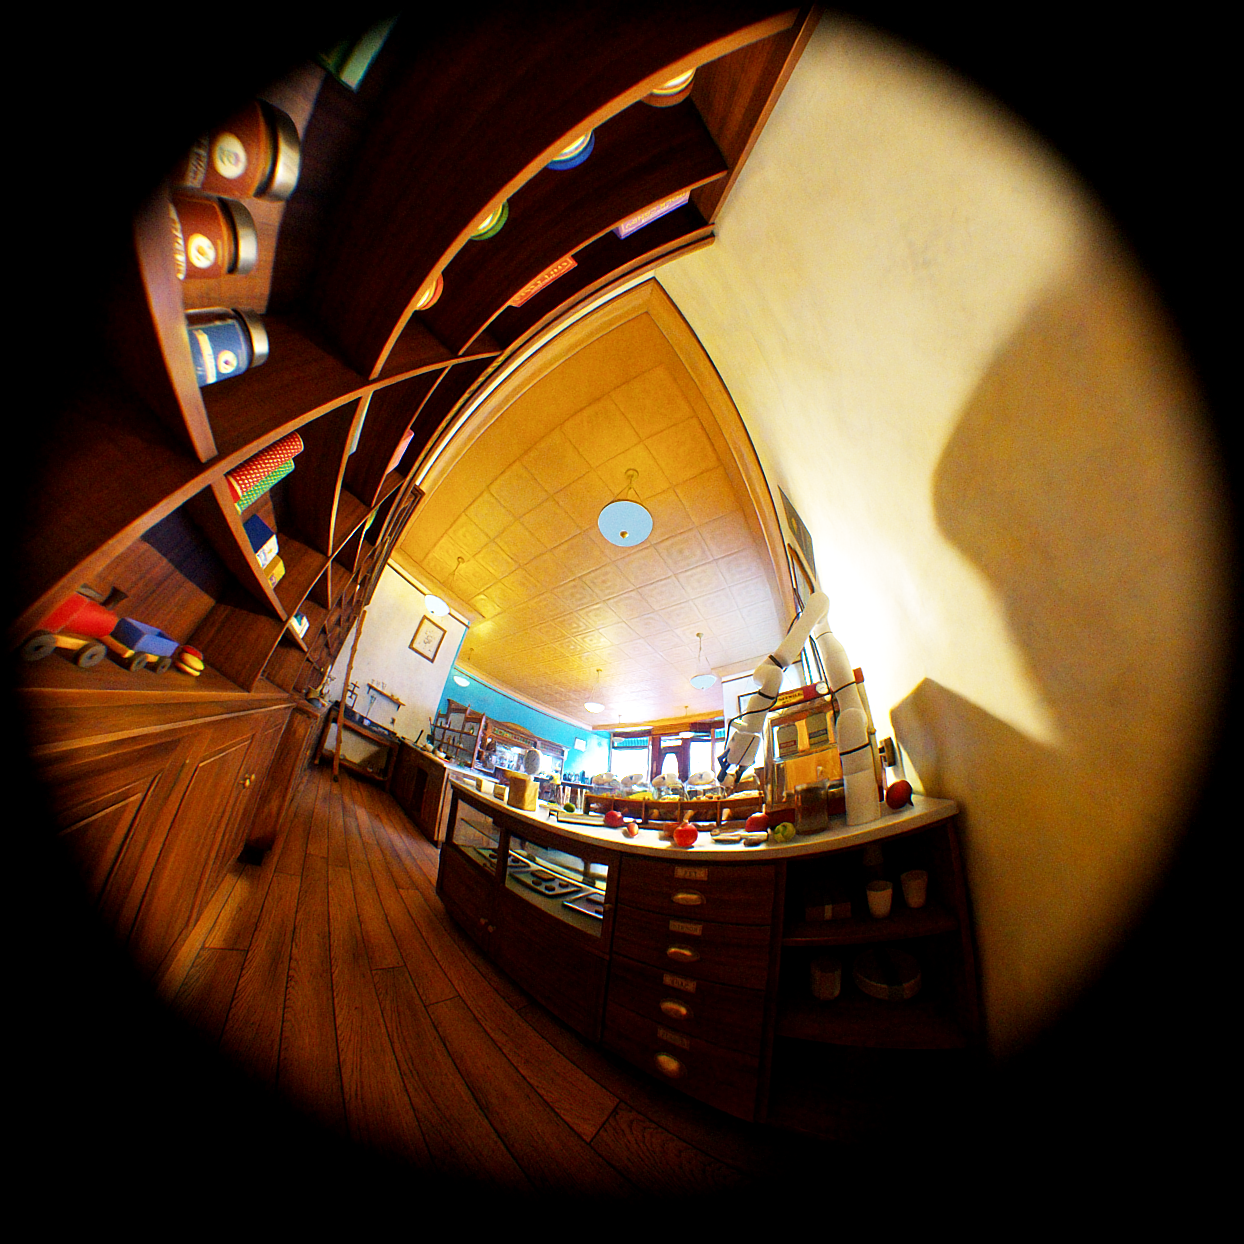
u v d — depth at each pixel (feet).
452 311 0.979
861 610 2.783
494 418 7.439
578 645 18.454
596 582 13.519
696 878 1.313
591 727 36.521
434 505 10.323
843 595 3.541
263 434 0.282
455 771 6.128
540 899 1.889
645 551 11.786
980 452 0.360
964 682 0.707
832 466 2.247
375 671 9.803
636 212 0.527
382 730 8.258
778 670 2.260
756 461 7.530
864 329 0.614
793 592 11.230
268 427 0.293
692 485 9.228
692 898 1.154
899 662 1.732
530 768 4.903
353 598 5.966
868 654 2.722
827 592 4.674
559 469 9.125
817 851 0.976
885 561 1.754
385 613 11.301
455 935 1.308
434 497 9.985
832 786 1.793
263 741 0.898
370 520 3.063
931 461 0.706
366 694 8.891
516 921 1.425
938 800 0.660
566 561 12.589
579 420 7.670
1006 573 0.377
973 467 0.429
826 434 1.986
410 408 1.561
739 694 17.938
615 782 3.950
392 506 3.308
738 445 7.649
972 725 0.577
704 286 2.014
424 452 2.746
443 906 1.878
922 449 0.739
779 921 0.749
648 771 32.539
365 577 6.599
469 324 1.099
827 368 1.237
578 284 1.406
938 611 1.000
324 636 4.024
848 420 1.420
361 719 8.065
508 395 6.749
